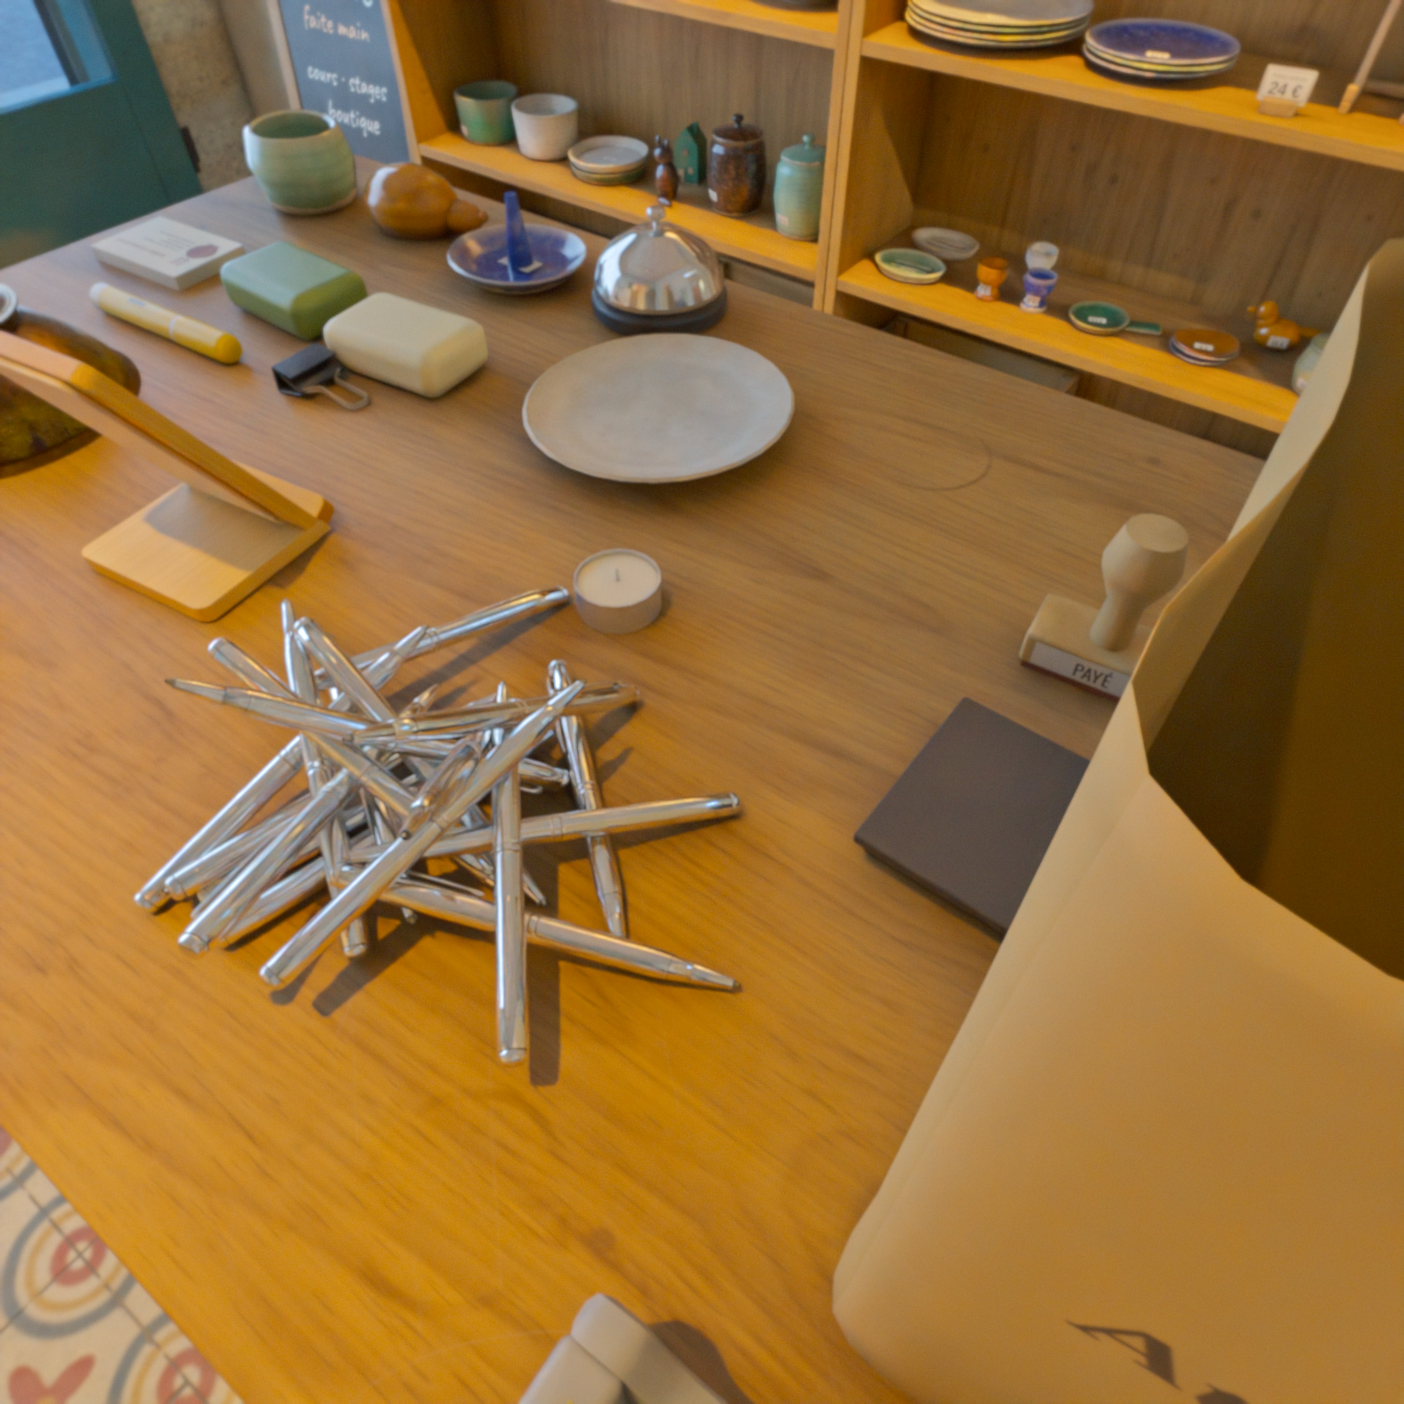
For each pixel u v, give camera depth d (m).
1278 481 0.125
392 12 1.870
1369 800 0.188
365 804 0.334
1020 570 0.446
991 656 0.409
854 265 1.682
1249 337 1.525
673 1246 0.262
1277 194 1.433
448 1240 0.263
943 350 1.897
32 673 0.400
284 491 0.457
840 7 1.374
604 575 0.420
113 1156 0.276
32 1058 0.295
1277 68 1.163
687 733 0.380
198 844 0.328
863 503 0.478
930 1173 0.140
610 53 1.943
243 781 0.364
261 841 0.330
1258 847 0.214
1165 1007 0.079
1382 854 0.194
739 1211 0.268
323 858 0.322
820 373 0.558
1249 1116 0.082
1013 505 0.478
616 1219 0.266
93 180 2.450
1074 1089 0.096
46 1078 0.291
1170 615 0.083
